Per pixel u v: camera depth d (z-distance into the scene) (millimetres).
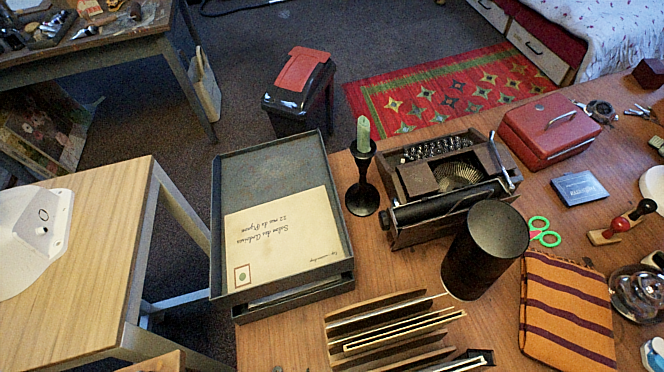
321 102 1627
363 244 687
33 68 1354
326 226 587
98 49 1375
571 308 543
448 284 598
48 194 603
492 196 615
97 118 2184
